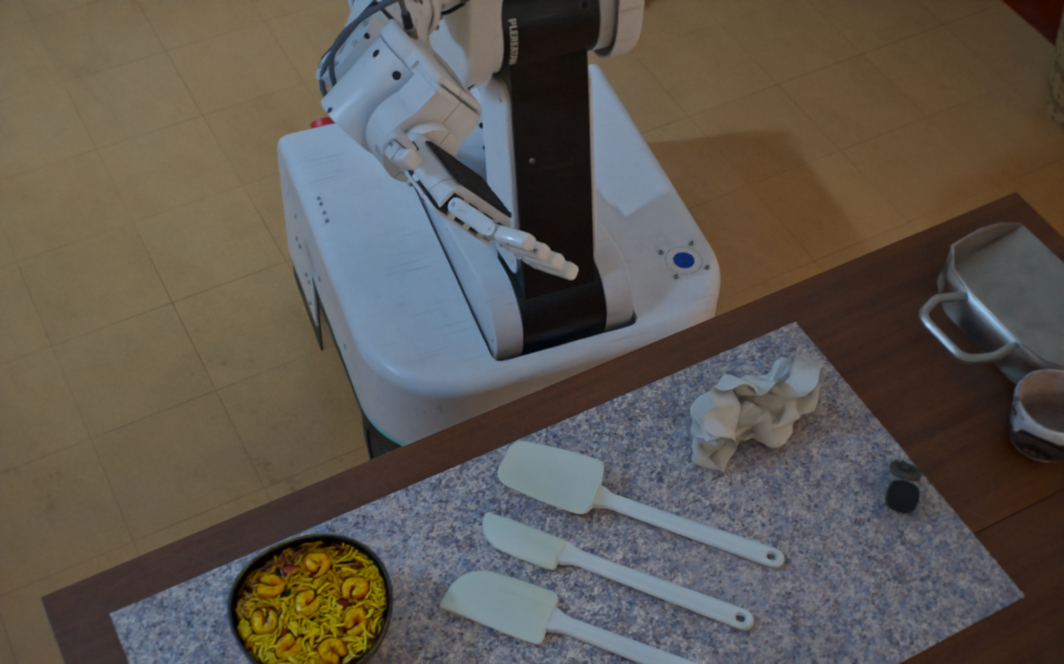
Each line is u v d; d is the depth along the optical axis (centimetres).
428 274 192.4
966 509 126.3
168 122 264.3
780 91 274.3
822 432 131.0
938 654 117.4
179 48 277.5
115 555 206.8
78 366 228.2
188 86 270.7
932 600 120.4
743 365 135.7
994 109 272.7
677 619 118.6
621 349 186.8
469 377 181.8
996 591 121.1
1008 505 126.7
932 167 262.2
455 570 120.9
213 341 232.1
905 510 124.8
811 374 128.8
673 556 122.4
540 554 120.8
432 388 181.3
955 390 134.6
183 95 269.0
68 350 230.1
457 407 183.5
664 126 267.2
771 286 242.9
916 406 133.3
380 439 196.3
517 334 182.8
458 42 156.0
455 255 191.0
